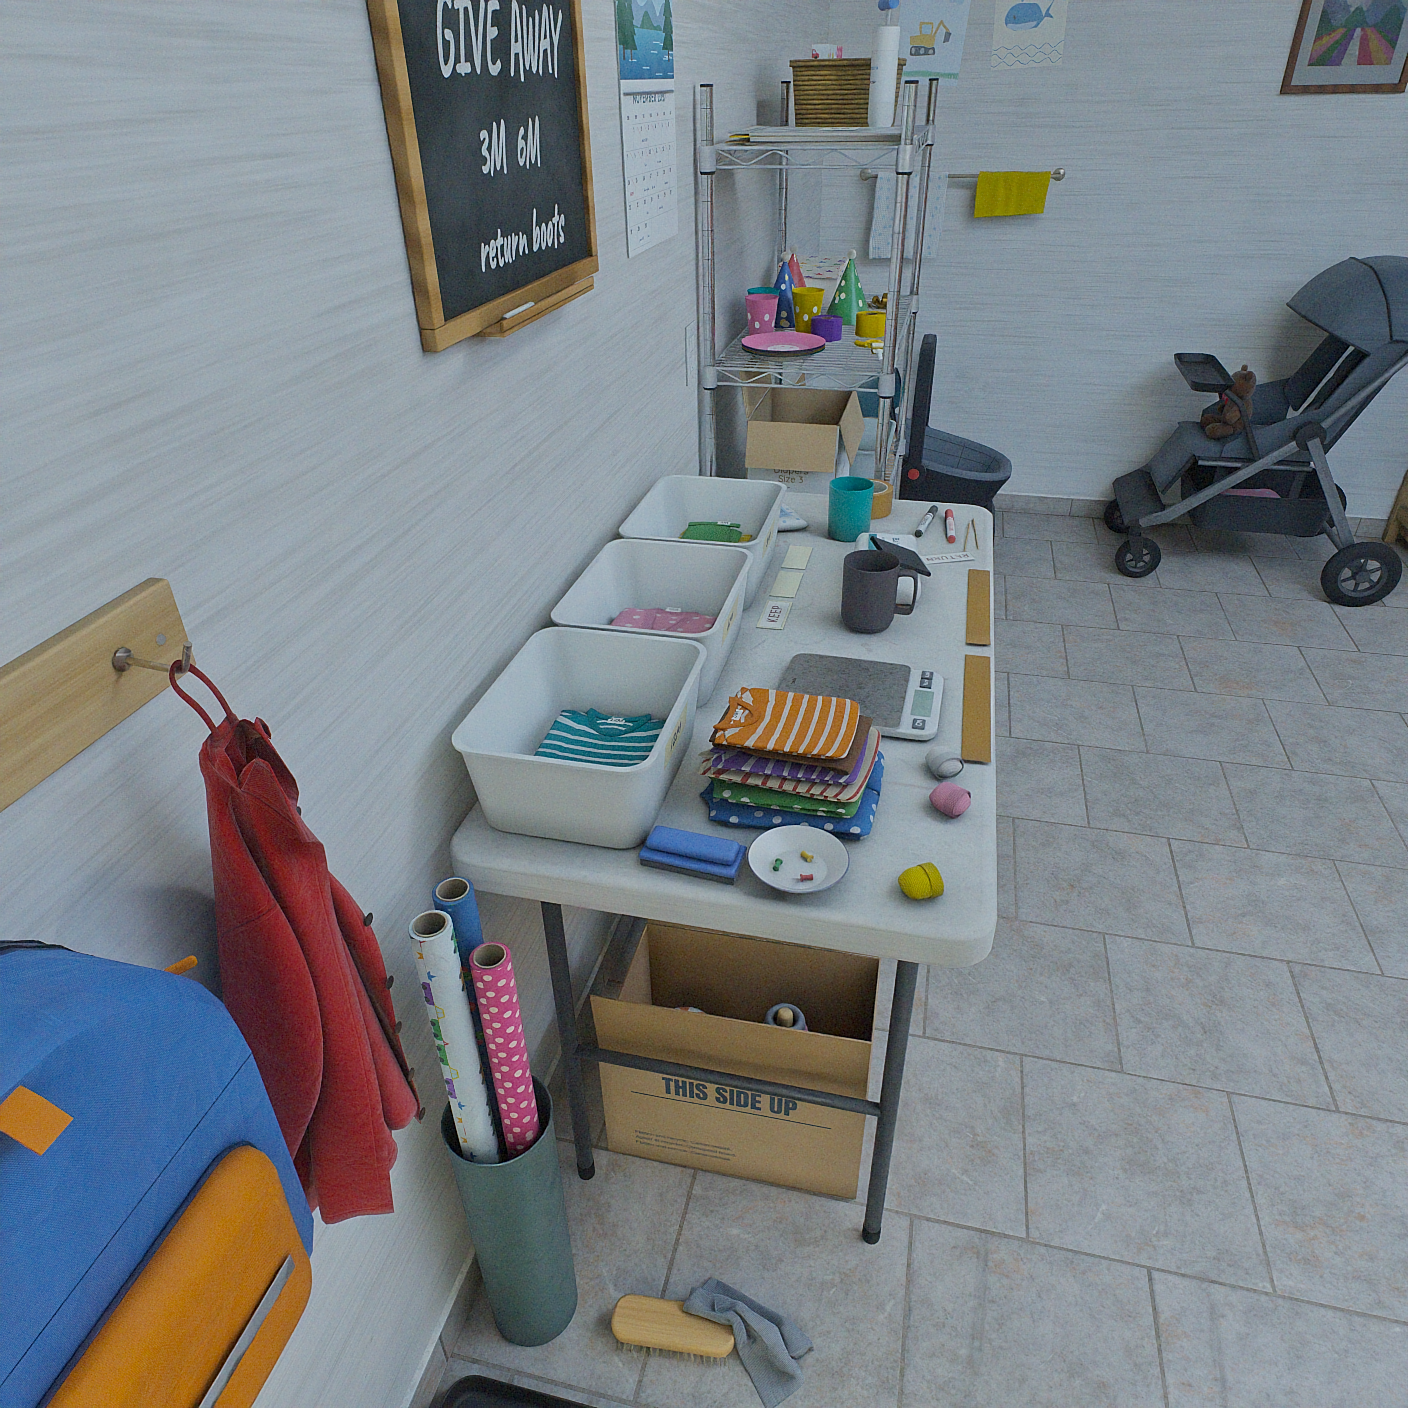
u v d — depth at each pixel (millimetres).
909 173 1787
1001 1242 1470
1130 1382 1310
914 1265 1444
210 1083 551
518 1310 1302
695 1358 1343
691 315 1977
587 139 1299
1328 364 3241
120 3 605
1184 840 2232
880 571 1544
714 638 1300
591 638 1283
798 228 3097
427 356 1005
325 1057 774
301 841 708
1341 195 3136
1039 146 3258
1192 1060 1734
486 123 1046
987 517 1918
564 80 1227
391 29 848
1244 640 3006
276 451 794
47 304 580
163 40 639
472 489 1135
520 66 1106
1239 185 3185
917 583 1491
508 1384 1295
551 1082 1638
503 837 1130
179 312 679
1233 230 3253
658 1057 1444
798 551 1794
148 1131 507
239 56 706
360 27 837
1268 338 3392
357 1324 1096
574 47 1239
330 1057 774
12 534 575
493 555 1210
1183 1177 1552
